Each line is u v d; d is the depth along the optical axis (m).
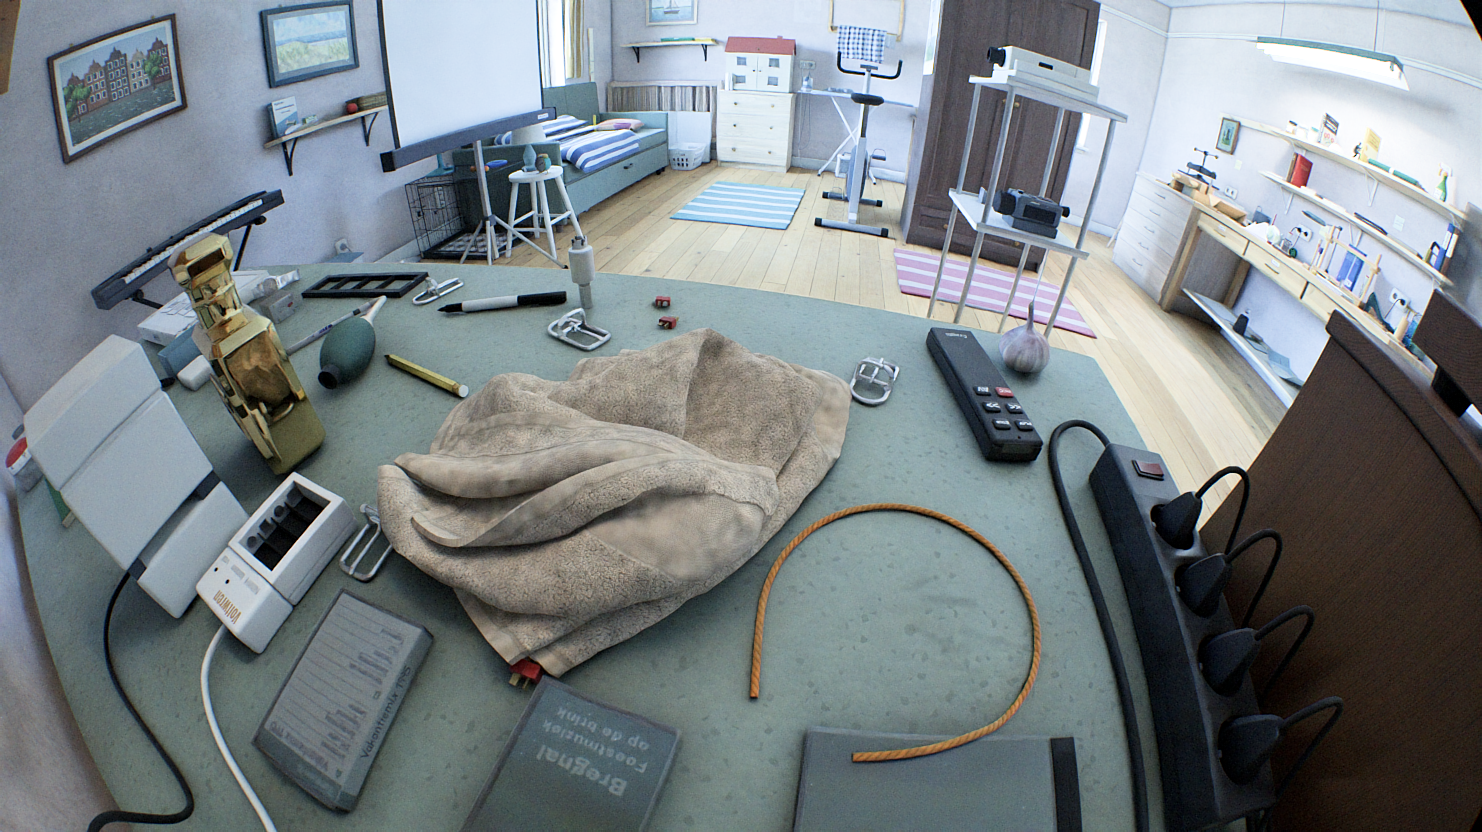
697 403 0.339
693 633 0.237
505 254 2.633
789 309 0.509
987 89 2.177
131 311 0.997
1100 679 0.202
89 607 0.157
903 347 0.460
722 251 2.637
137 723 0.120
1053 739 0.174
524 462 0.259
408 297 0.536
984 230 1.292
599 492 0.224
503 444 0.284
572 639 0.219
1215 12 1.801
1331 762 0.083
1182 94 2.626
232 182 1.337
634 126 3.745
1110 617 0.232
